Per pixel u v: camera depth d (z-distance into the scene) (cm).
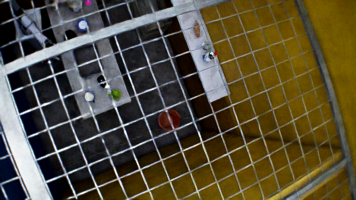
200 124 410.9
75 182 360.2
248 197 157.4
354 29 130.2
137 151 385.8
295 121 205.6
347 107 153.0
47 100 356.6
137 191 241.0
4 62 284.7
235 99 284.0
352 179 161.1
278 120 226.4
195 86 374.8
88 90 290.5
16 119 112.4
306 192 150.1
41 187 113.6
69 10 288.7
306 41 167.0
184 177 234.9
